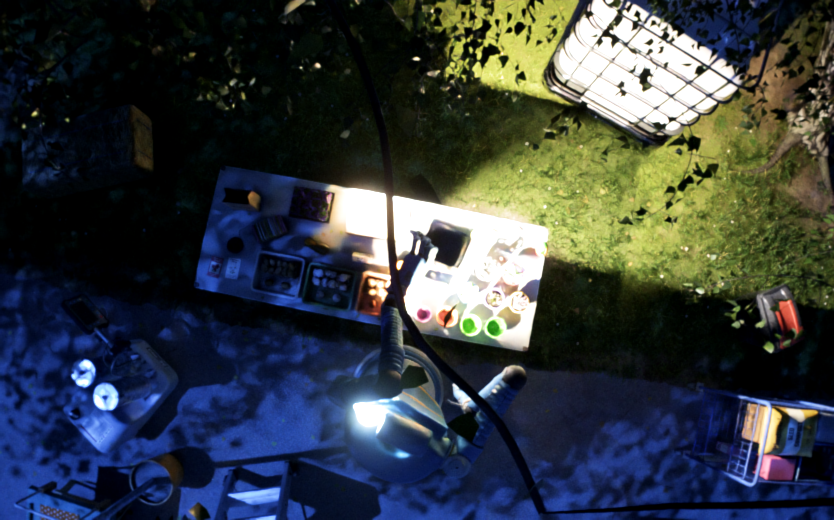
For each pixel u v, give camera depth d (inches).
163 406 129.35
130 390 108.04
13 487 123.32
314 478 131.36
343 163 137.70
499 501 134.73
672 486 138.80
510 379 85.84
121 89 134.08
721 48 100.25
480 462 135.10
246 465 130.12
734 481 140.46
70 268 129.55
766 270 145.75
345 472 132.14
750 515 140.19
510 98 142.66
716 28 100.55
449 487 133.98
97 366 103.50
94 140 119.30
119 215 131.78
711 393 141.61
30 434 125.12
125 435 118.22
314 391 133.03
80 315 113.22
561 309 139.62
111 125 120.00
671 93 115.93
